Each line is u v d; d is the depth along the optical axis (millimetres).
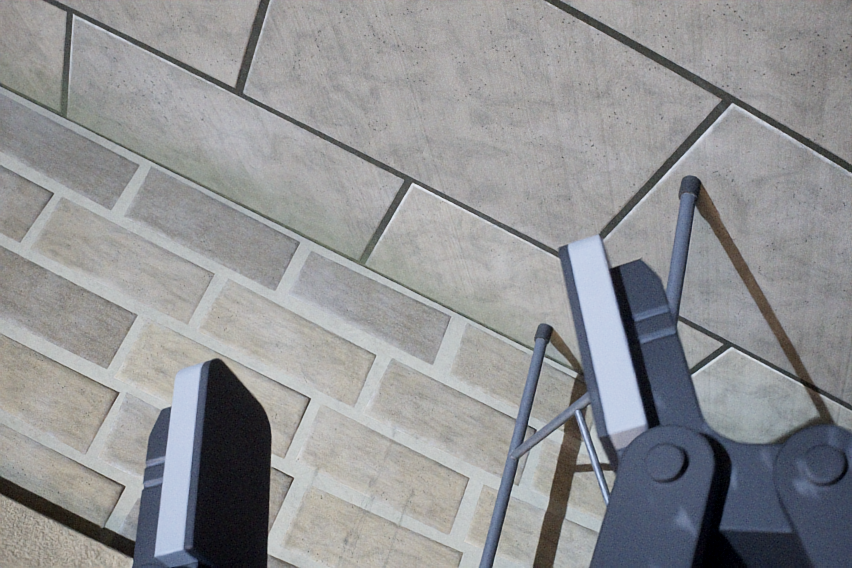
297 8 1405
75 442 1558
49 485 1514
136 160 1821
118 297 1693
